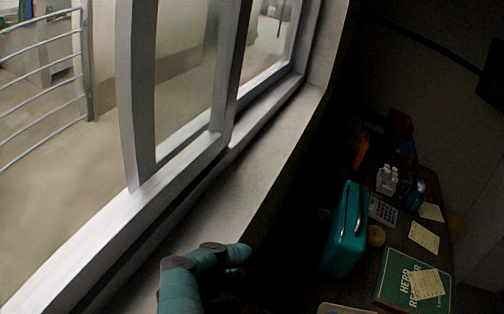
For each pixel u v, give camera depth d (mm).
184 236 298
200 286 129
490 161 1413
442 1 1127
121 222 222
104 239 203
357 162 984
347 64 1669
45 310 137
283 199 702
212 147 344
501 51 943
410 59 1443
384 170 981
